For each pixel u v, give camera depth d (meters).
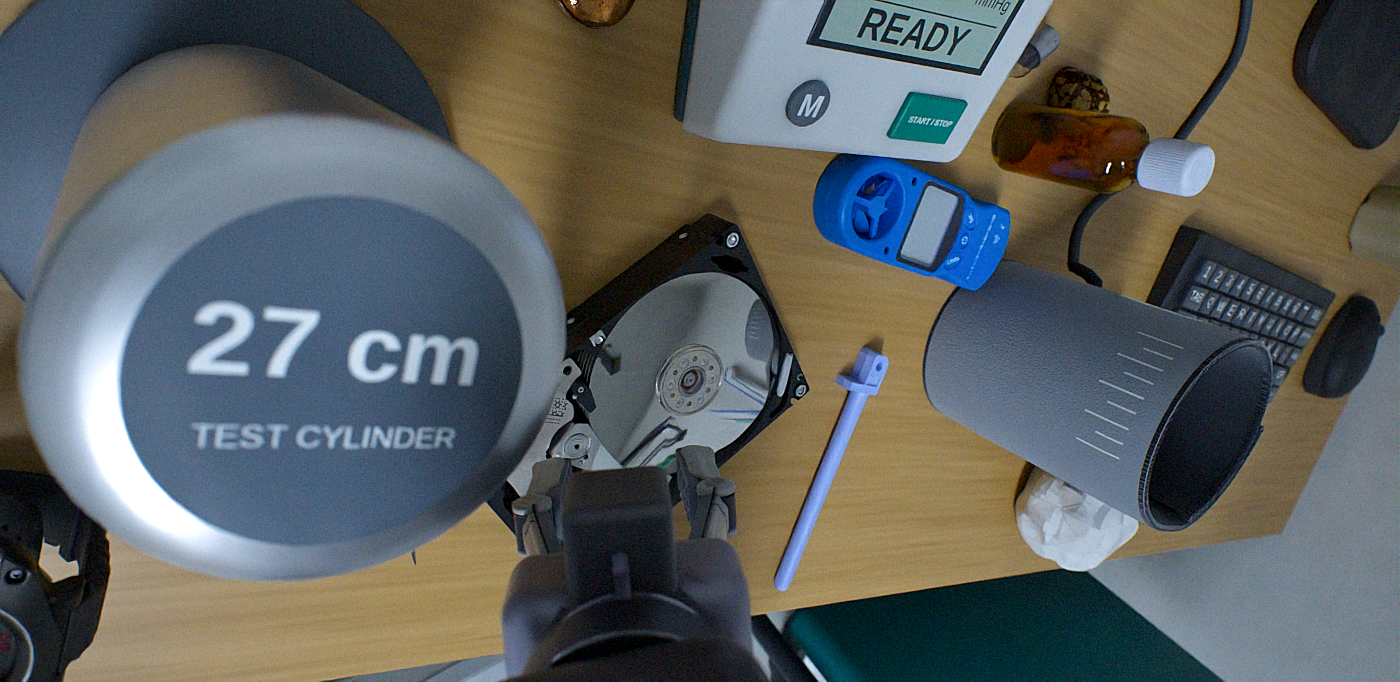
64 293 0.115
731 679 0.127
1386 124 0.658
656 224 0.348
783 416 0.430
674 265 0.334
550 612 0.176
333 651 0.338
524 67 0.295
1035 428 0.416
